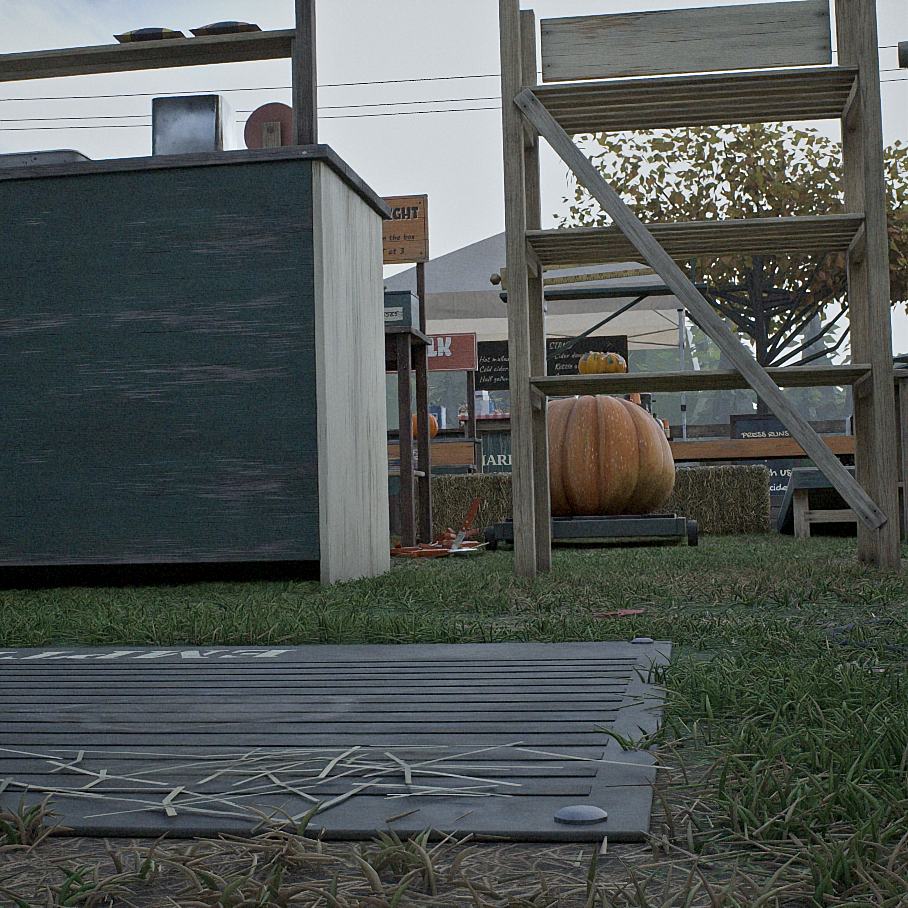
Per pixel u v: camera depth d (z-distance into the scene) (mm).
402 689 1148
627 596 2318
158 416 2986
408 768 745
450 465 8637
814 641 1293
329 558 2922
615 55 3348
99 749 873
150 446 2986
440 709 1013
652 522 5451
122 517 2989
